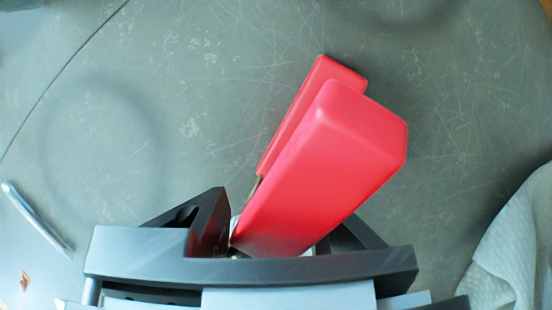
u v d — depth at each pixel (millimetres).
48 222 212
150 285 78
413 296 73
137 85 180
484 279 181
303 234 96
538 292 144
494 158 167
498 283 169
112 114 185
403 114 169
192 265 78
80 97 185
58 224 211
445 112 166
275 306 71
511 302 186
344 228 113
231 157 184
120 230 87
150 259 80
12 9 141
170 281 75
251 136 180
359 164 71
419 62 161
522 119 159
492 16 148
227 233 130
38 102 191
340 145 70
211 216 107
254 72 172
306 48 167
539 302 139
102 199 200
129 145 189
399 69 164
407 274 72
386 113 74
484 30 151
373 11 158
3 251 233
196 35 170
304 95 156
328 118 67
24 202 207
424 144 171
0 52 184
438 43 157
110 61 178
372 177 72
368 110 72
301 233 96
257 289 75
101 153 192
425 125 169
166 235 85
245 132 180
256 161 183
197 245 88
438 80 162
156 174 191
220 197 123
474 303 183
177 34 171
